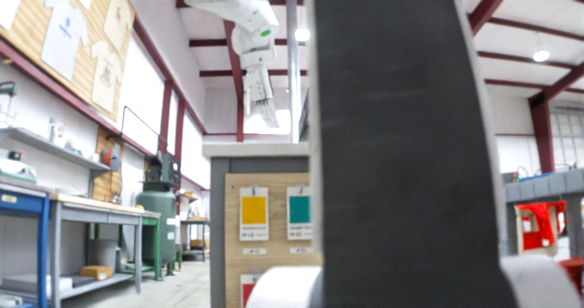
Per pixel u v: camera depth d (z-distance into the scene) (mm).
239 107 10354
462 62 182
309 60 218
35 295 1808
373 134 187
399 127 183
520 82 10376
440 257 160
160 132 6054
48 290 1881
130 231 4601
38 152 2531
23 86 2291
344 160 188
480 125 171
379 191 178
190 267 5766
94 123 3601
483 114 177
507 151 10921
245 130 10545
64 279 2120
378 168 181
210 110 10631
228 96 10770
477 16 6944
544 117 10662
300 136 1903
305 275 208
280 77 10349
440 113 179
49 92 2666
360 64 200
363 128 190
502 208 161
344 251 175
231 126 10550
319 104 202
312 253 714
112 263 3057
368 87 195
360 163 185
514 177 4458
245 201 715
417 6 200
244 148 753
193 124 9049
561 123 11086
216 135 10458
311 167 199
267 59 905
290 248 714
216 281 700
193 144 9048
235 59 8297
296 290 192
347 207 181
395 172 178
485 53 8788
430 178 172
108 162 3666
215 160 760
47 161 2669
